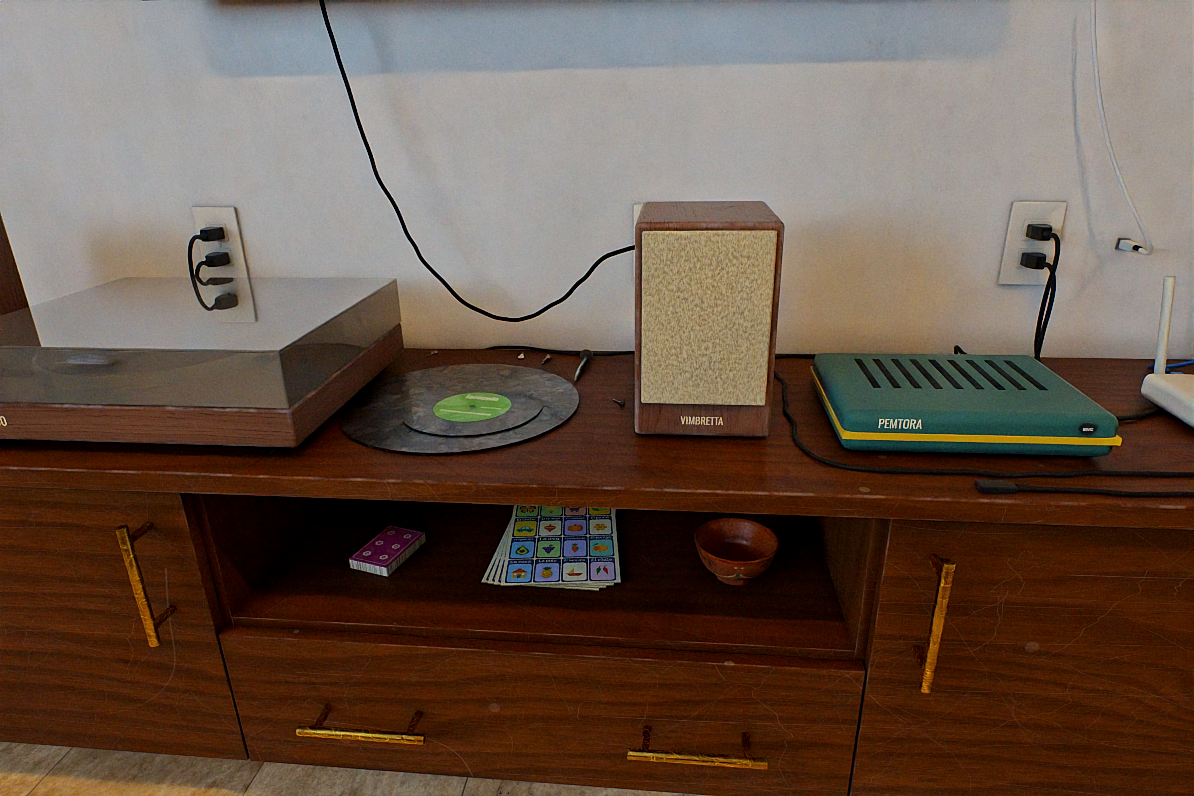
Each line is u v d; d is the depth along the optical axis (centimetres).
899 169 102.0
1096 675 76.8
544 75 102.3
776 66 98.9
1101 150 98.5
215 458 81.1
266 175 111.5
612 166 105.8
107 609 87.7
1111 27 93.3
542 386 99.0
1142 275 103.8
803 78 99.1
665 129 103.3
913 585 75.1
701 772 87.4
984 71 96.6
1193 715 77.3
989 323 108.4
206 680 90.3
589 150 105.3
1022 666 77.3
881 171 102.3
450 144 107.1
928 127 99.7
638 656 82.6
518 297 114.4
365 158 109.1
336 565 98.4
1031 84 96.6
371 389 99.2
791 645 82.2
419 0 100.5
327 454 81.5
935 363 89.7
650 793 101.0
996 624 75.8
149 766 106.7
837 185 103.6
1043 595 74.0
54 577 86.7
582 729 86.8
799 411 90.3
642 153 104.7
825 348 112.3
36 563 86.2
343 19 102.4
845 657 81.6
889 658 78.7
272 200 112.9
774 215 77.7
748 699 82.7
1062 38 94.3
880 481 73.3
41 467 79.9
